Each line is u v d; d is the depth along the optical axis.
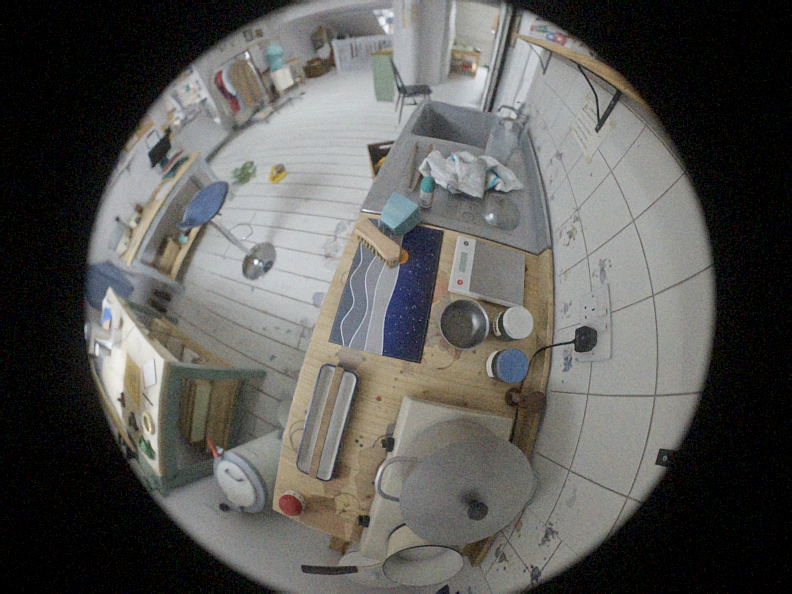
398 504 0.322
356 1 1.148
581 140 0.352
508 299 0.503
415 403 0.393
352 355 0.496
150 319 1.392
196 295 1.521
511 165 0.717
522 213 0.632
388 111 2.360
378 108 2.406
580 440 0.247
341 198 1.786
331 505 0.372
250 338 1.401
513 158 0.726
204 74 1.157
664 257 0.153
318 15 1.740
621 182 0.239
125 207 0.777
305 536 0.608
